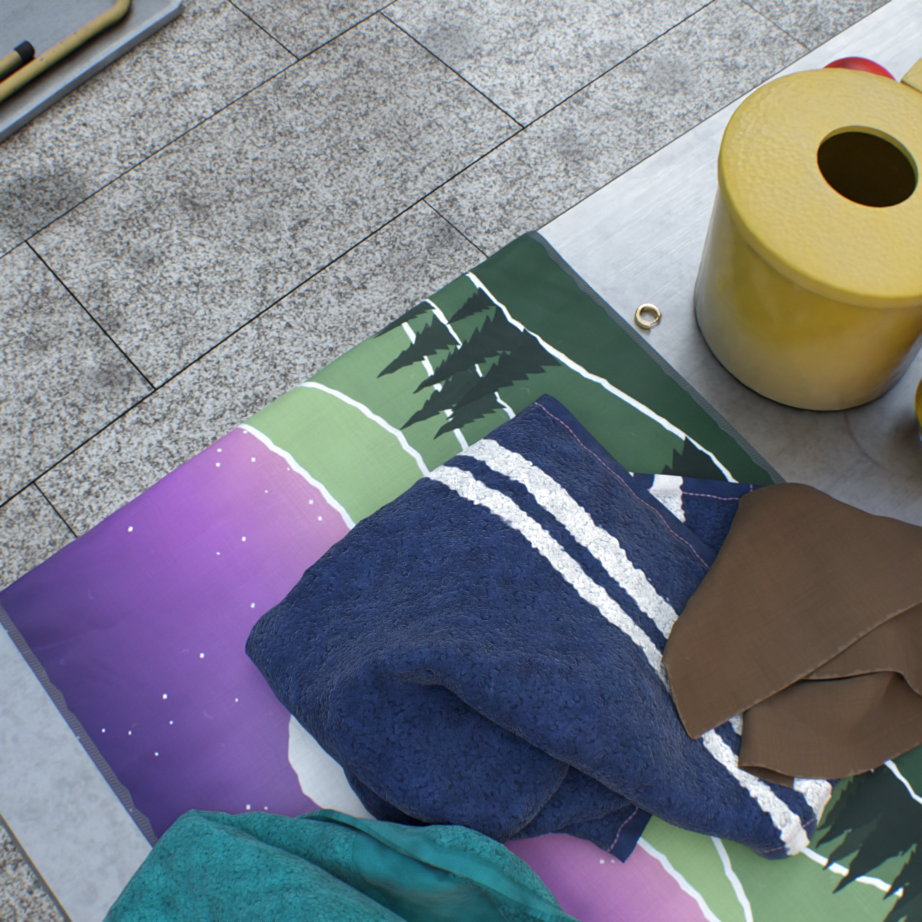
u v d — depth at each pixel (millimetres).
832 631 562
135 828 548
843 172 654
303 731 568
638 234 691
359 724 518
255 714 571
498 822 509
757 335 606
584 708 511
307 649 551
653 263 682
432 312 662
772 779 538
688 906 532
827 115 575
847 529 584
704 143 720
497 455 598
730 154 569
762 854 532
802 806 532
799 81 589
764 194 557
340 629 552
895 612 559
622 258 683
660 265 681
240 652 585
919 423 615
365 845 509
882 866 538
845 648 558
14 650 585
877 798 552
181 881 511
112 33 1758
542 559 563
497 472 591
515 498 580
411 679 521
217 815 541
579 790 529
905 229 547
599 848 544
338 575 571
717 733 545
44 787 556
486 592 545
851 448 632
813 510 590
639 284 676
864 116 575
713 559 595
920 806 550
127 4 1761
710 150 718
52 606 592
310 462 628
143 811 551
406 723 520
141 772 559
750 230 553
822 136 569
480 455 599
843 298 544
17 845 546
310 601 566
